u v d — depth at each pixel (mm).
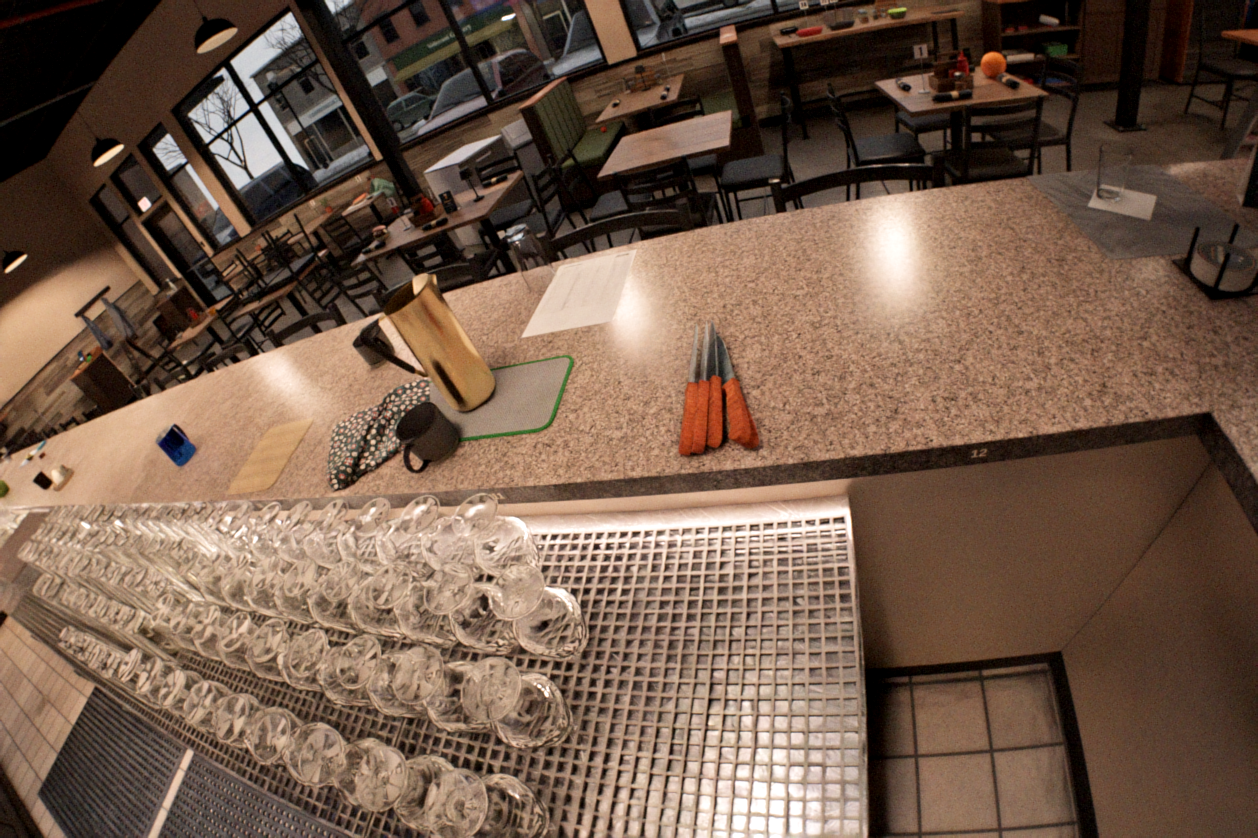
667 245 1200
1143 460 570
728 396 733
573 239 1576
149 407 2108
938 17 3209
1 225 5440
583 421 857
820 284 899
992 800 969
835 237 993
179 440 1372
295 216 3919
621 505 848
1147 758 640
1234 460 412
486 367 981
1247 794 395
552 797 561
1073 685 979
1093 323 614
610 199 3309
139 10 4319
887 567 866
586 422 853
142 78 5003
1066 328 628
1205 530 552
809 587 655
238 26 4533
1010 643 1056
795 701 559
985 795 985
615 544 802
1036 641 1035
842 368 740
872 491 720
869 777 1134
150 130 5592
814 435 675
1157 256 644
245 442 1311
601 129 4774
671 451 745
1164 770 585
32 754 2122
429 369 911
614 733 604
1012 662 1145
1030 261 749
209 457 1349
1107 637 841
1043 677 1112
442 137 5436
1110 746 774
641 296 1072
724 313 933
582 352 1000
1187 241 636
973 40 3705
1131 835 637
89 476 1829
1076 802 874
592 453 798
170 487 1326
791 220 1098
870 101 4393
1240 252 530
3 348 5550
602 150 4308
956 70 2231
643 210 3099
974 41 3708
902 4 3661
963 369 654
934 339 712
